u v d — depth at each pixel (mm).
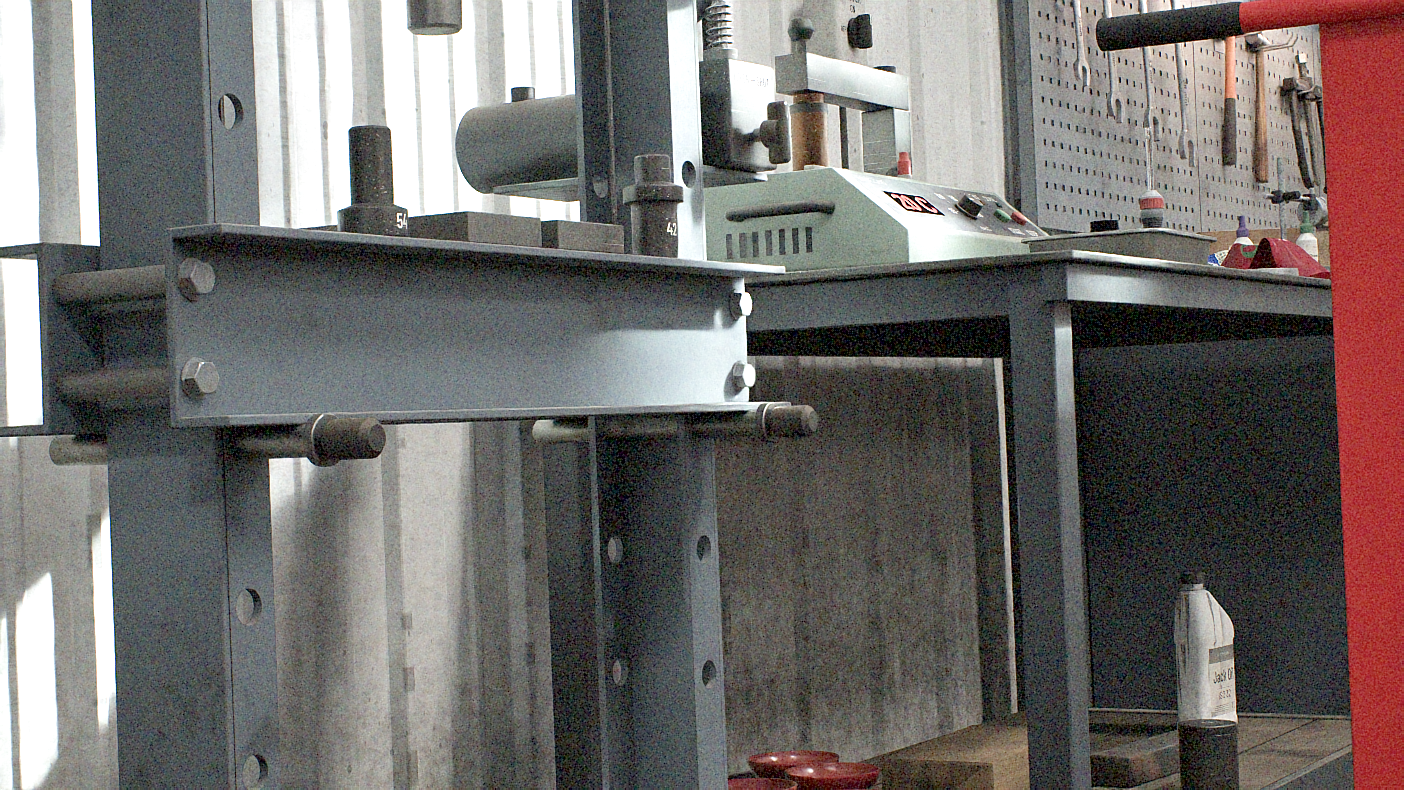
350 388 1758
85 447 1739
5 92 2105
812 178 2682
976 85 3914
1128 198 4363
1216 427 3838
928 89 3778
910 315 2445
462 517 2665
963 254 2741
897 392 3633
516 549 2734
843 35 3356
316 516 2449
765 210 2671
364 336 1774
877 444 3567
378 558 2533
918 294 2440
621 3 2279
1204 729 2889
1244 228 3798
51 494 2136
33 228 2132
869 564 3511
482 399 1899
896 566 3595
